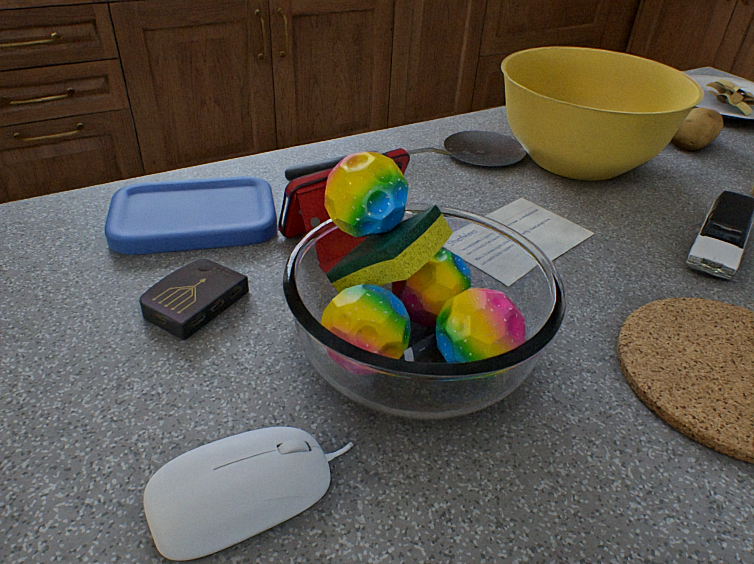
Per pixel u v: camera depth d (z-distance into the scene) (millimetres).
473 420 436
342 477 393
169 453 401
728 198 647
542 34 2385
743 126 923
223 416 428
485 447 417
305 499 364
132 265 566
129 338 487
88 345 479
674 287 579
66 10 1521
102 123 1718
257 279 558
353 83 2068
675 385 457
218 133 1917
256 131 1980
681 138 824
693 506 388
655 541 367
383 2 1956
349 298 429
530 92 675
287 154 771
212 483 343
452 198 699
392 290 495
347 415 434
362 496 382
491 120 894
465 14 2155
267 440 373
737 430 425
